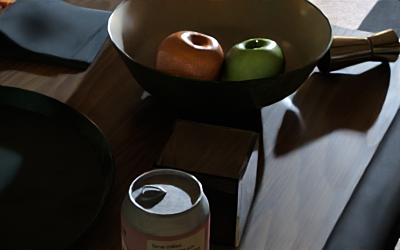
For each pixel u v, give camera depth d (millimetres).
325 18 967
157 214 607
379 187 827
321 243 776
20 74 1019
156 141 907
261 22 1043
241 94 865
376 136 922
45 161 866
